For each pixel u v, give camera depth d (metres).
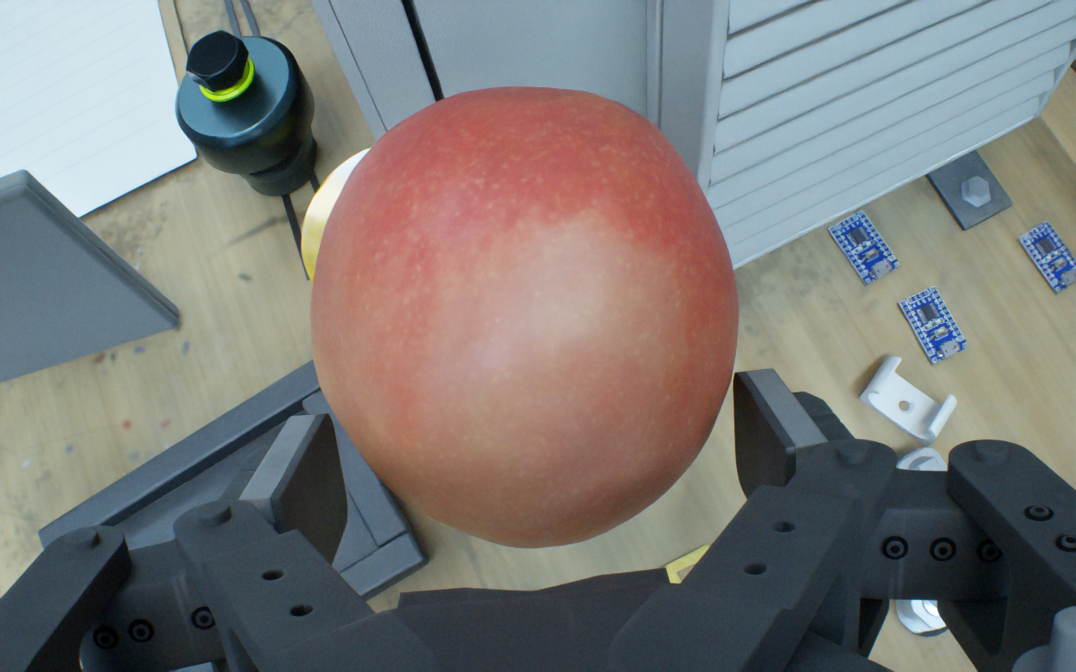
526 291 0.133
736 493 0.380
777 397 0.151
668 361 0.141
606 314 0.134
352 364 0.146
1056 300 0.395
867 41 0.211
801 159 0.253
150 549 0.128
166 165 0.460
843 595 0.103
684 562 0.369
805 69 0.209
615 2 0.204
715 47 0.184
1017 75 0.273
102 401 0.422
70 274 0.362
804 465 0.124
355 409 0.150
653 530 0.378
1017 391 0.383
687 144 0.228
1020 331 0.392
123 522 0.385
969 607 0.118
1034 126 0.428
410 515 0.389
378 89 0.196
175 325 0.428
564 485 0.141
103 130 0.475
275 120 0.389
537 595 0.103
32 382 0.429
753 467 0.156
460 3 0.183
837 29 0.199
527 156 0.141
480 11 0.187
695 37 0.189
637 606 0.098
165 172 0.459
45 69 0.497
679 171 0.152
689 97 0.210
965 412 0.382
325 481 0.159
